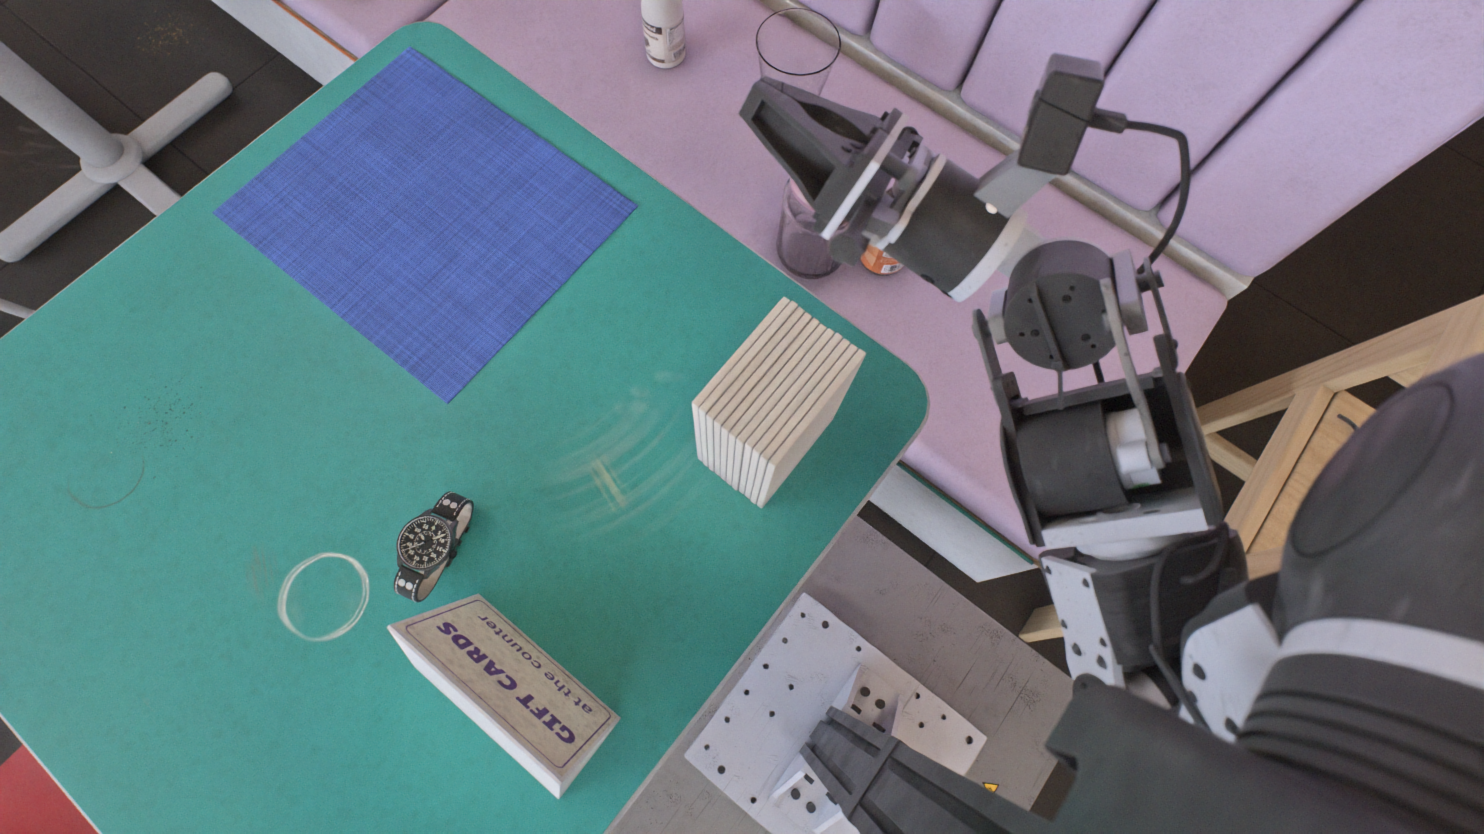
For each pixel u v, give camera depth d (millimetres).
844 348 498
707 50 1140
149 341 654
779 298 681
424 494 615
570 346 661
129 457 619
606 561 600
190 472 616
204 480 615
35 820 793
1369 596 181
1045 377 975
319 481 616
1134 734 210
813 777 729
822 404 485
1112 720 225
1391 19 712
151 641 573
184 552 595
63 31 1693
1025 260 395
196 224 693
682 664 576
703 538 608
